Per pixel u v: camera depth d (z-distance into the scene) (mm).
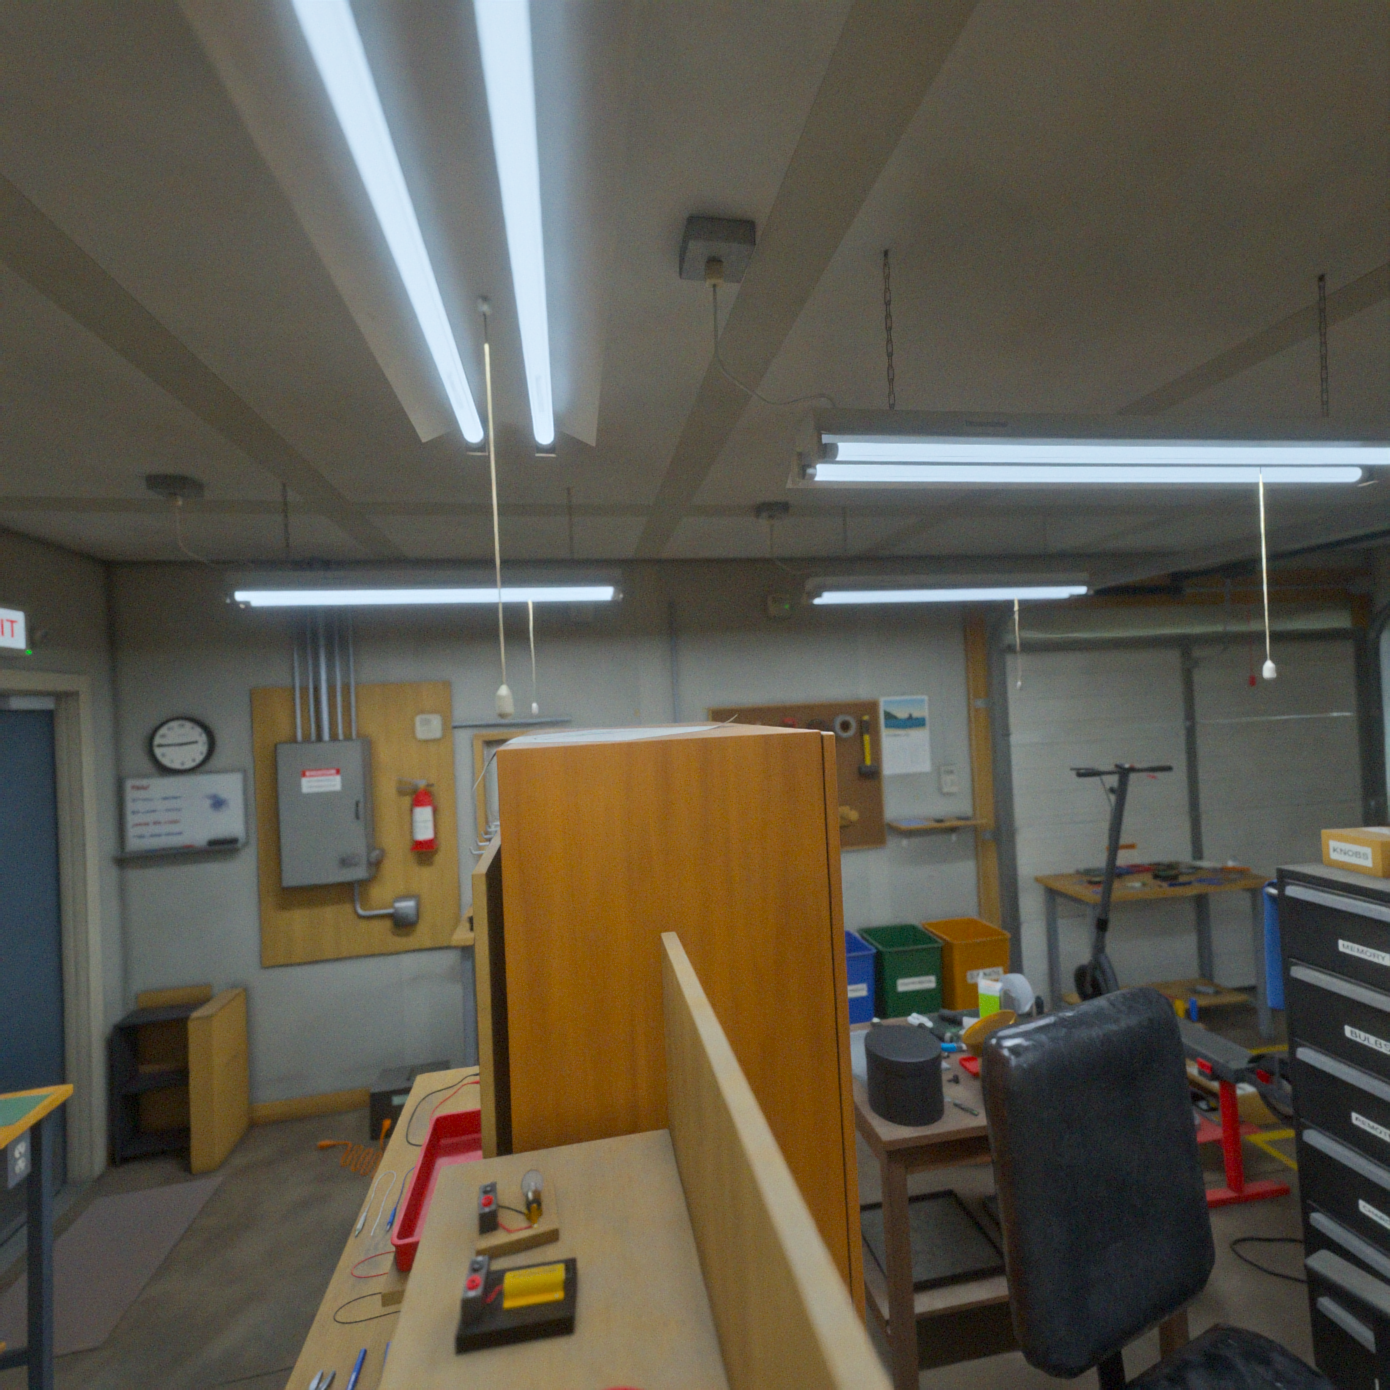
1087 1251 1380
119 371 1506
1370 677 4323
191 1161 2908
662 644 3604
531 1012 904
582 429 1012
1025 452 1185
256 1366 2040
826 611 3769
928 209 1114
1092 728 3986
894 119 939
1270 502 3100
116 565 3162
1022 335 1520
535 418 933
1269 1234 2343
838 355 1561
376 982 3336
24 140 926
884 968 3445
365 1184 2773
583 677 3528
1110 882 2969
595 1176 810
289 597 2175
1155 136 999
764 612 3705
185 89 858
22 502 2321
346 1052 3310
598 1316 628
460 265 674
